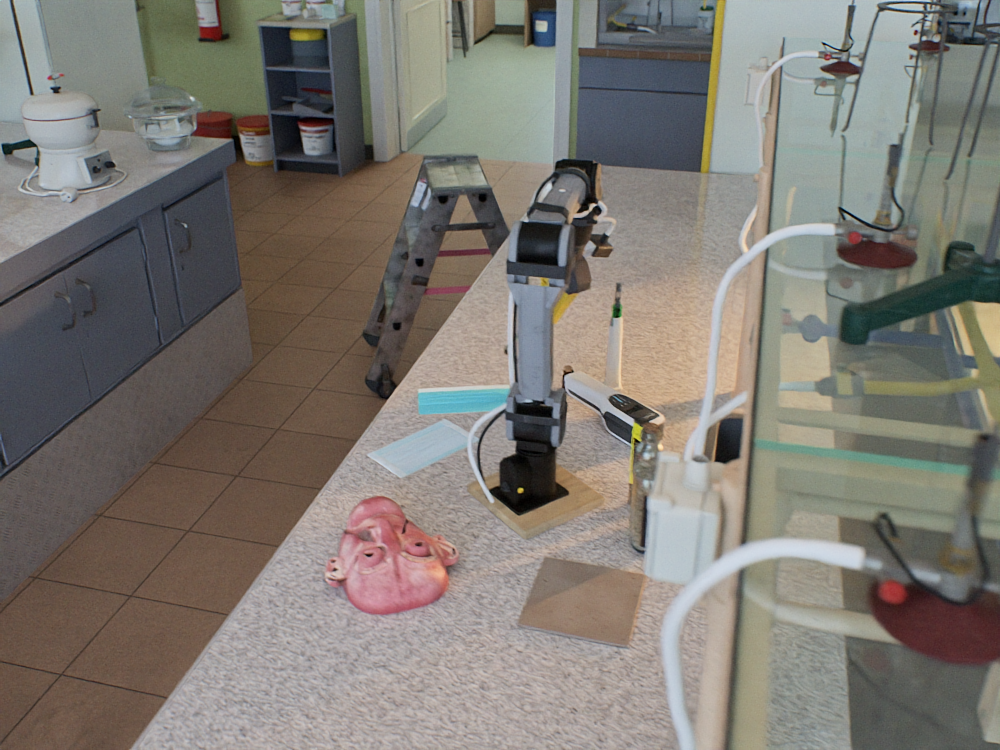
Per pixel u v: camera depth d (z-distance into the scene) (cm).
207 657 128.2
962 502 61.4
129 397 314.8
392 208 556.4
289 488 315.6
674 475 89.3
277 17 580.2
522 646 129.8
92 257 288.8
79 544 290.8
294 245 505.8
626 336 210.9
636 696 122.1
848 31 216.9
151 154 335.4
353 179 604.5
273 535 294.2
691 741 78.7
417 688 123.4
